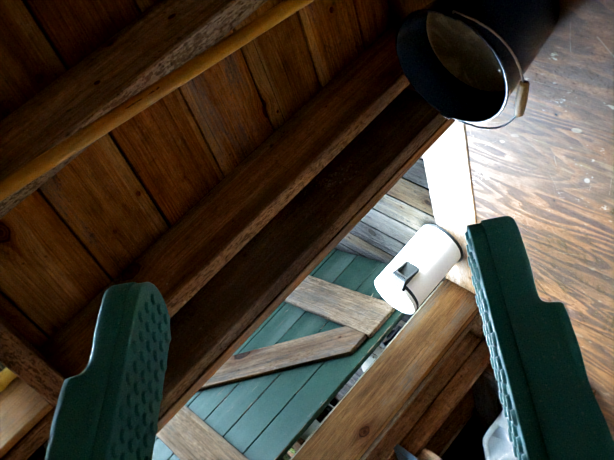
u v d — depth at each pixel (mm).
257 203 1420
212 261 1358
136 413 149
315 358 2586
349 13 1577
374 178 1660
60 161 943
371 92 1553
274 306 1570
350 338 2567
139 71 1073
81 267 1324
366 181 1661
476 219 2154
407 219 2481
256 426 2499
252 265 1585
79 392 144
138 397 151
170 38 1113
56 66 1122
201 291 1575
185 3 1174
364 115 1523
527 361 125
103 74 1096
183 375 1441
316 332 2742
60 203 1232
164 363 167
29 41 1074
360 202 1653
